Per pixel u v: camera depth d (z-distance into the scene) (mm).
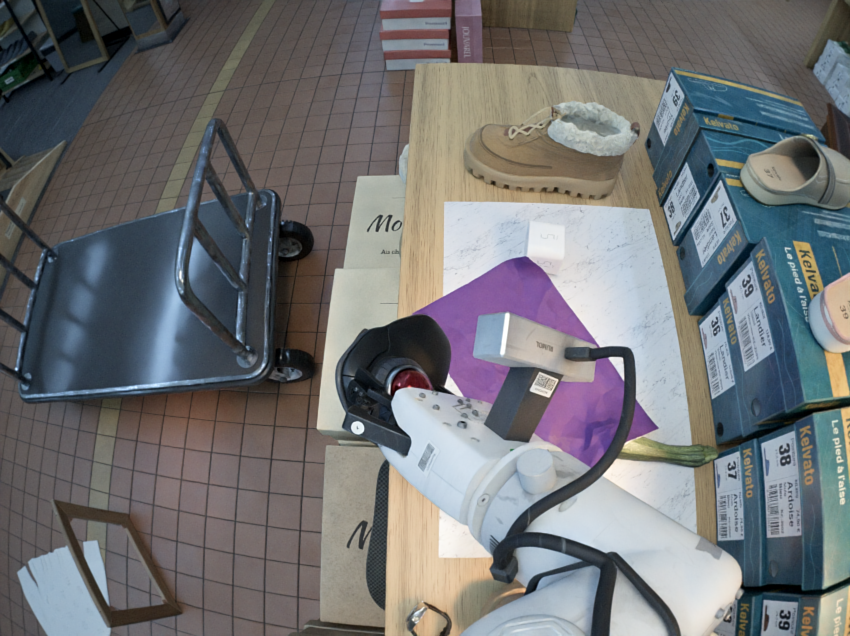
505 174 748
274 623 1160
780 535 385
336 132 1955
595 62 2158
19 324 1175
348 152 1897
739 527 472
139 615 943
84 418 1438
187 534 1274
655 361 642
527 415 283
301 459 1383
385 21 1879
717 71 2182
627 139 635
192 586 1199
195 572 1221
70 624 1074
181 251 881
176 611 1130
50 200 1956
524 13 2199
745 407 507
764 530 421
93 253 1401
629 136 635
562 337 285
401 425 298
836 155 491
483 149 734
